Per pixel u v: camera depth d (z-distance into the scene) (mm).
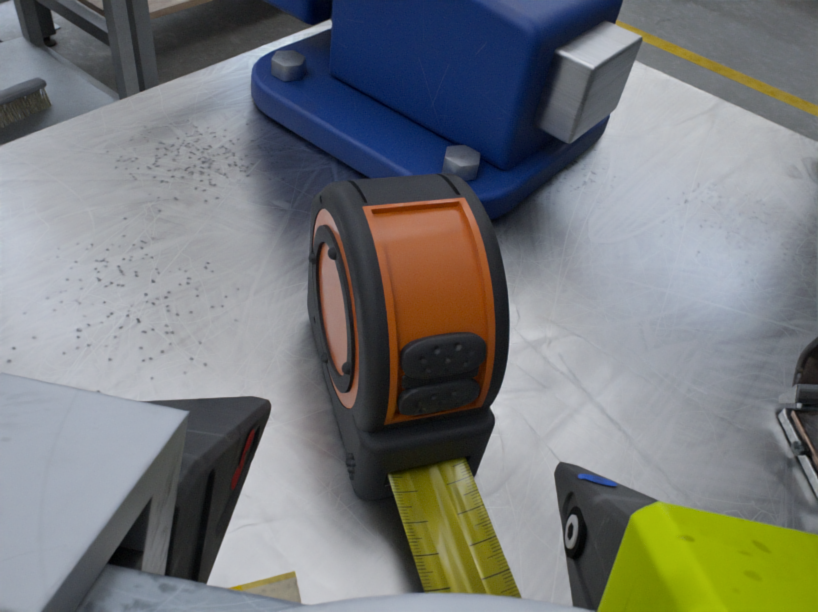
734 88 2437
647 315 297
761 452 254
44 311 256
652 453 248
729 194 369
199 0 1949
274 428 235
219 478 89
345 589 201
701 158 390
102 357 245
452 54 309
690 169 381
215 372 247
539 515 225
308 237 303
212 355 252
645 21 2740
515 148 322
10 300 258
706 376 277
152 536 62
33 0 1810
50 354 243
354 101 353
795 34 2848
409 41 320
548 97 311
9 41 1846
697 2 2950
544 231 327
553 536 221
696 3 2941
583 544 111
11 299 258
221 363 250
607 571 98
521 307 290
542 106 315
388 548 211
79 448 56
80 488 51
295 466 226
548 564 214
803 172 394
